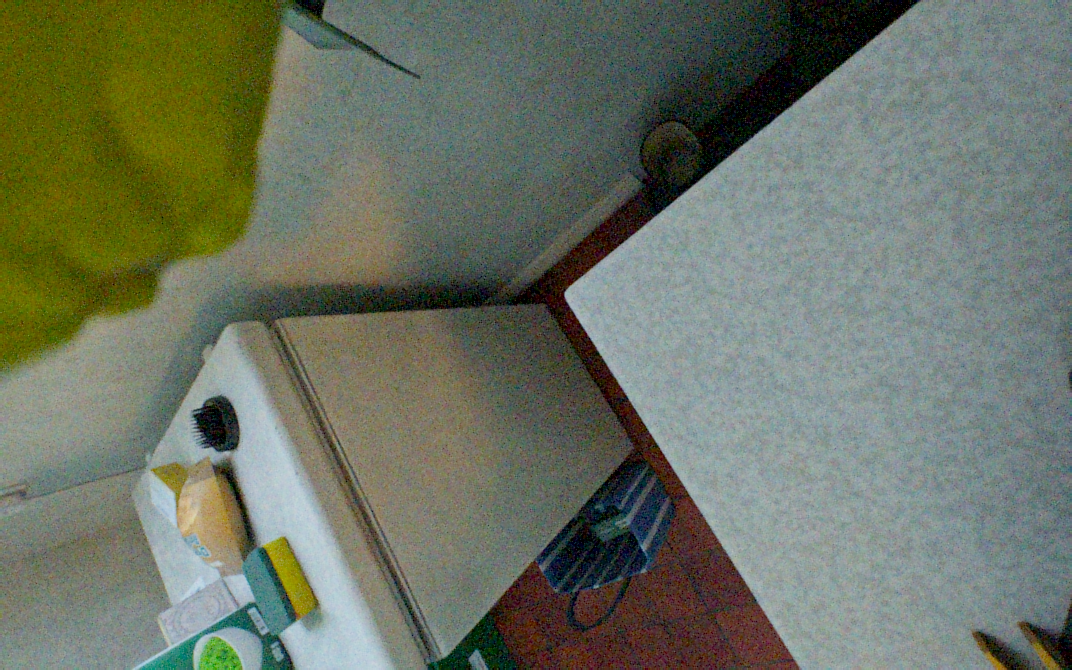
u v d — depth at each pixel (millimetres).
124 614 1140
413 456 591
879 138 131
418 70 456
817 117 138
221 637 515
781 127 143
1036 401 121
